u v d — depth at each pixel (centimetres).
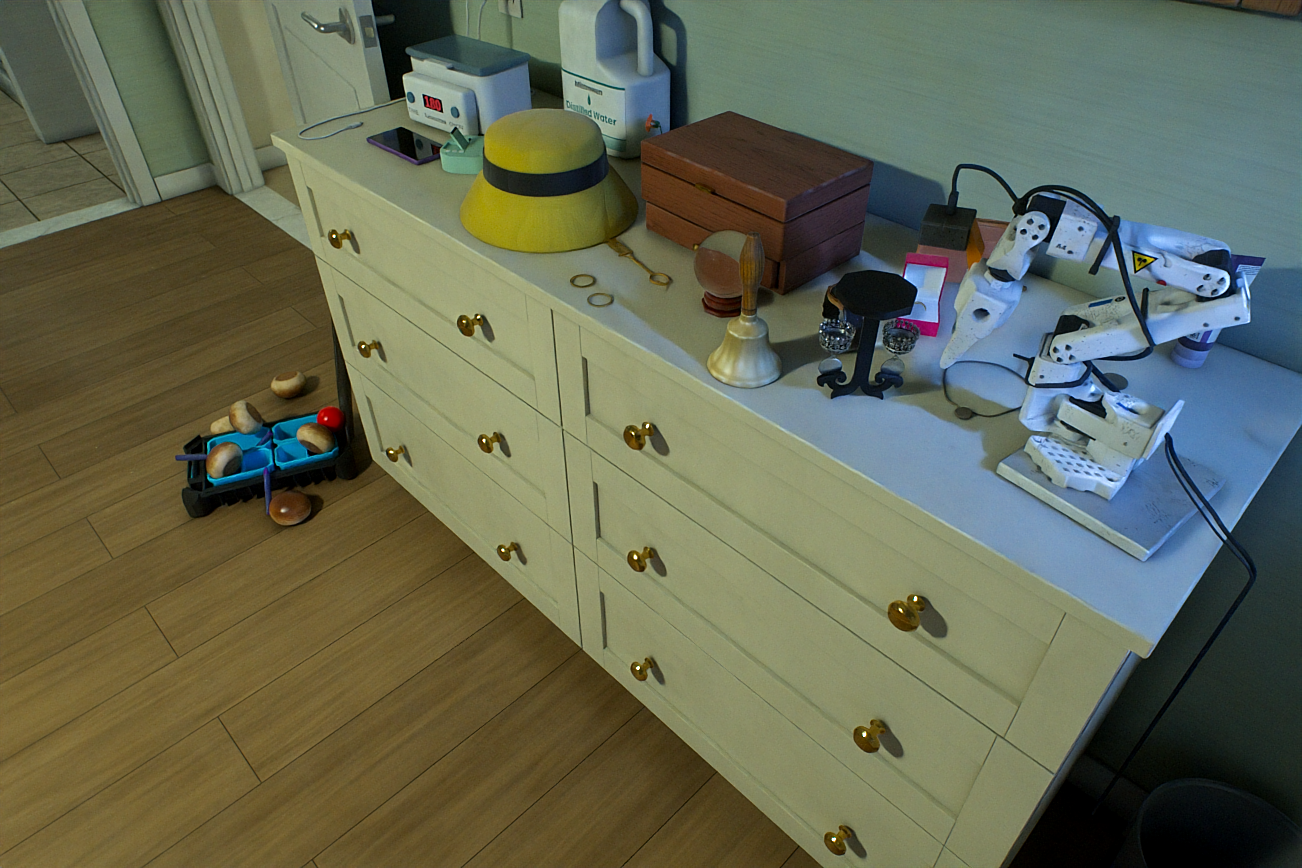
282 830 139.7
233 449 194.4
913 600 83.8
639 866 135.3
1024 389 90.2
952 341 77.1
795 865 135.4
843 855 120.9
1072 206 68.3
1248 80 84.3
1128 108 93.1
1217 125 87.9
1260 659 111.5
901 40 108.2
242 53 322.2
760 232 101.2
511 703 157.9
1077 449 78.2
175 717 155.6
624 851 137.1
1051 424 79.3
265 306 266.0
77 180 339.7
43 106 361.8
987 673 82.8
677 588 120.2
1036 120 100.7
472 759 149.3
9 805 142.8
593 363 108.9
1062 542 73.3
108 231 305.4
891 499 78.5
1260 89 84.0
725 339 90.7
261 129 339.9
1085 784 143.5
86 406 226.7
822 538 91.6
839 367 86.8
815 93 120.9
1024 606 74.5
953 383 91.0
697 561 112.8
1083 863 135.7
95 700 158.3
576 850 137.2
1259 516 103.1
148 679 161.8
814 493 88.0
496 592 178.1
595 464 119.2
